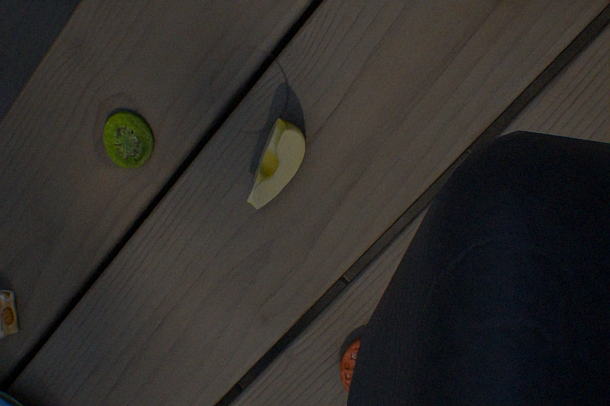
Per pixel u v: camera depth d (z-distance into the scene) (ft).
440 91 1.899
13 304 2.448
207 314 2.235
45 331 2.475
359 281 2.062
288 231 2.102
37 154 2.331
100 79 2.211
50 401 2.489
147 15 2.125
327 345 2.127
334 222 2.053
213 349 2.250
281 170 2.014
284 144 1.967
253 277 2.164
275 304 2.156
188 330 2.267
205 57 2.090
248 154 2.100
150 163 2.207
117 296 2.328
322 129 2.017
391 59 1.924
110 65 2.192
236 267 2.176
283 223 2.103
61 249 2.366
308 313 4.887
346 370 2.091
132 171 2.232
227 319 2.216
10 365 2.520
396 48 1.915
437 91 1.901
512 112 4.251
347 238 2.050
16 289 2.452
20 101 2.316
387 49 1.923
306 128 2.031
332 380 2.142
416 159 1.949
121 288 2.318
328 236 2.066
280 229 2.109
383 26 1.916
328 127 2.011
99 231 2.307
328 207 2.051
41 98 2.289
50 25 3.395
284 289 2.139
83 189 2.299
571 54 4.097
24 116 2.321
